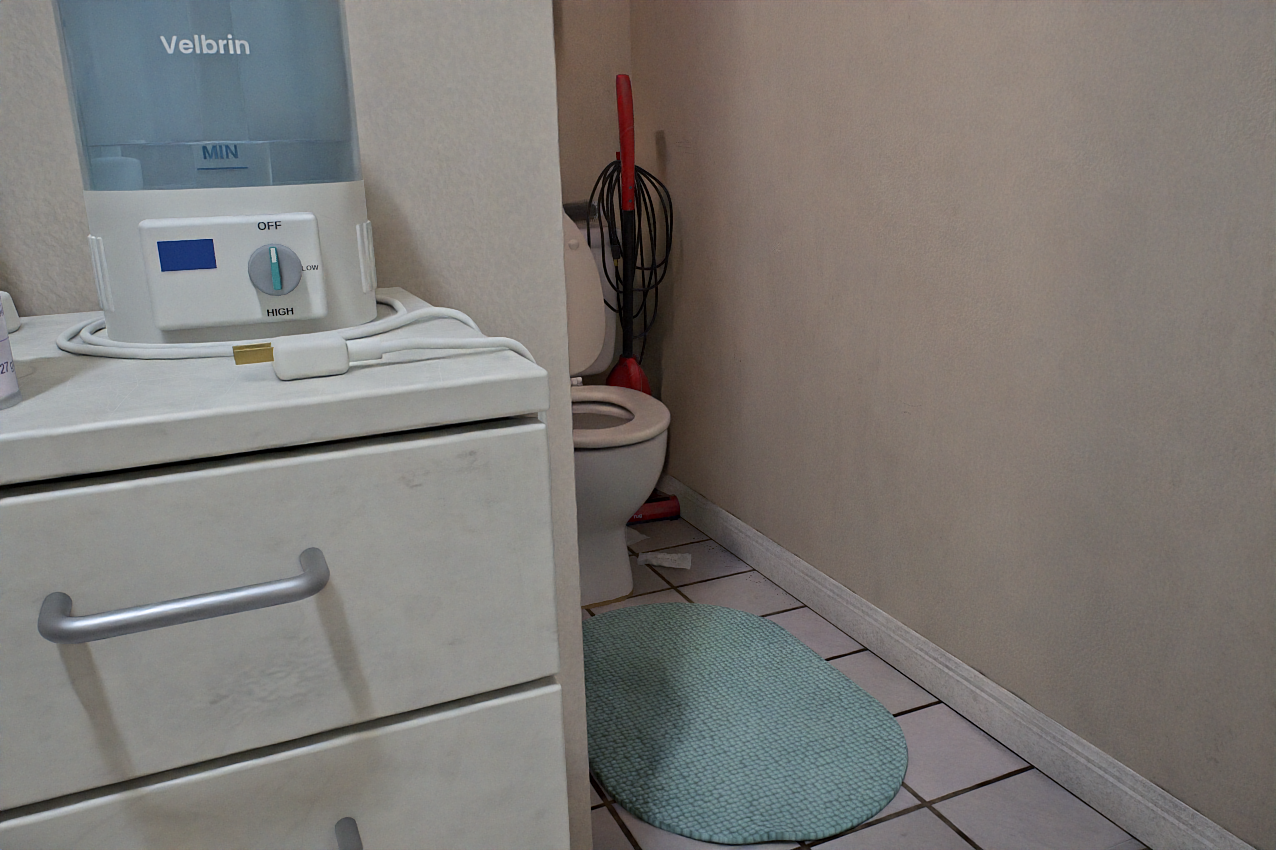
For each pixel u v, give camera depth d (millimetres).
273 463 412
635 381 2377
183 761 425
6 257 661
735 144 2084
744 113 2034
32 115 648
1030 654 1497
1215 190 1130
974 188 1473
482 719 480
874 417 1772
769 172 1978
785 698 1684
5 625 384
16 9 632
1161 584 1267
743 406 2204
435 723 470
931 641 1709
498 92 767
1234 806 1214
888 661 1809
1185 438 1208
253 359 439
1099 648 1374
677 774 1489
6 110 642
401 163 750
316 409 413
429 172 760
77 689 401
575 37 2422
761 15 1929
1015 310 1431
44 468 377
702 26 2143
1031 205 1378
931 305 1594
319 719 446
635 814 1414
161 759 421
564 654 910
